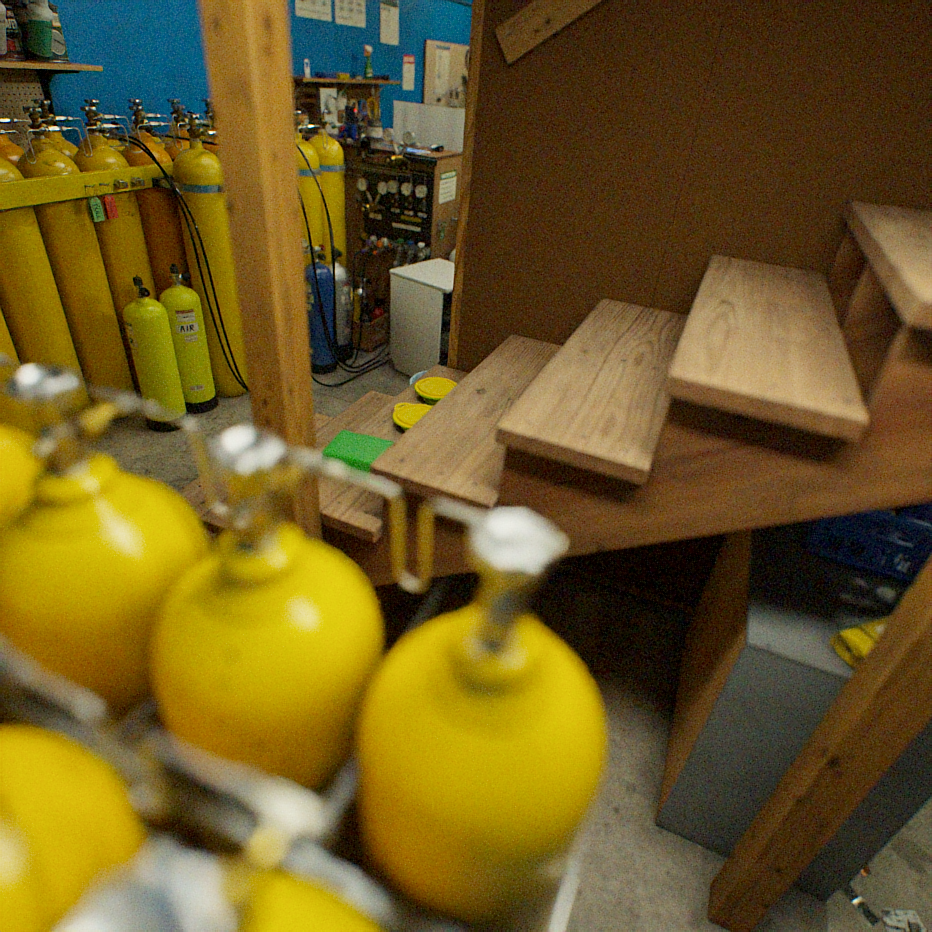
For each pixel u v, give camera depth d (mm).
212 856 745
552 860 519
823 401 911
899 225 1228
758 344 1094
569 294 1883
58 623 621
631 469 1062
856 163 1454
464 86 6658
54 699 686
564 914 1443
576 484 1155
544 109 1663
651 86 1541
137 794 427
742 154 1535
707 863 1564
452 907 535
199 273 3018
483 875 497
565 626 2196
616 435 1136
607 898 1478
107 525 646
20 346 2623
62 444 616
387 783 503
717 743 1395
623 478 1077
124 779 418
